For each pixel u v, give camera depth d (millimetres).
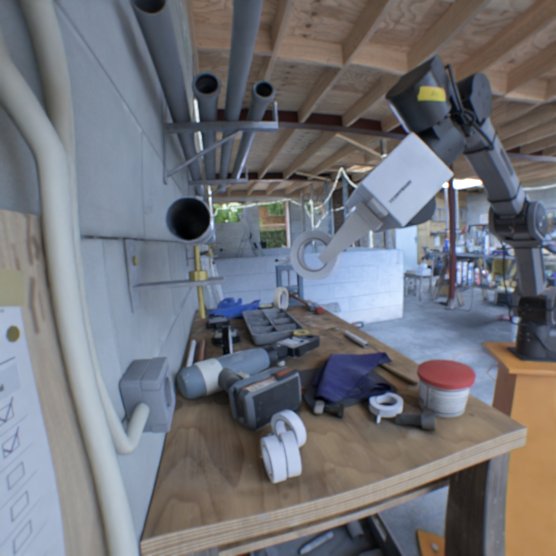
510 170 373
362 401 503
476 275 3894
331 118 3364
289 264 1341
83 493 148
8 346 106
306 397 535
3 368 103
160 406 283
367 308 3764
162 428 286
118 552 157
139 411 262
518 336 587
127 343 323
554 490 568
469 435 371
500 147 349
